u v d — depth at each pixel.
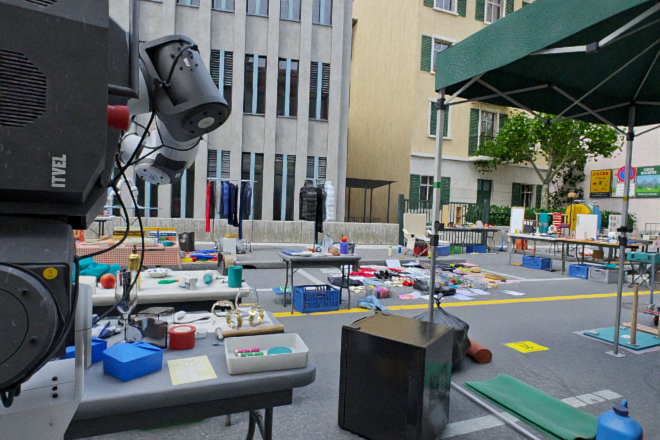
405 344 1.750
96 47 0.438
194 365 0.985
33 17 0.406
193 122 0.641
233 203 8.011
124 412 0.831
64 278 0.403
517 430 2.010
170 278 2.095
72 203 0.487
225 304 1.393
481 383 2.519
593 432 2.003
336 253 4.165
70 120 0.431
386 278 6.178
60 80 0.423
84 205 0.496
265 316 1.437
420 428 1.711
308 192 7.075
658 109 2.996
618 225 8.315
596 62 2.673
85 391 0.832
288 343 1.127
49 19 0.413
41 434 0.503
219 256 2.378
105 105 0.447
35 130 0.415
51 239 0.430
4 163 0.403
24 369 0.336
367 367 1.866
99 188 0.509
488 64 2.014
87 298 0.511
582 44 2.492
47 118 0.419
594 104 3.019
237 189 8.153
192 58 0.646
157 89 0.610
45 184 0.423
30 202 0.466
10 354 0.332
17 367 0.333
